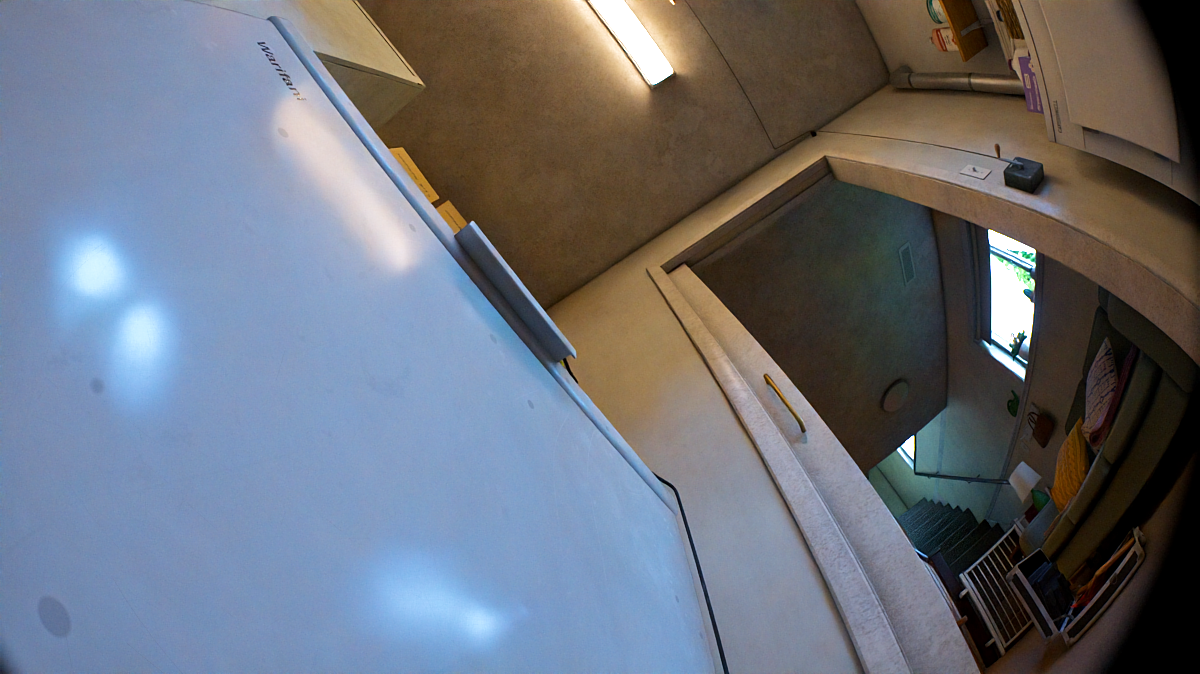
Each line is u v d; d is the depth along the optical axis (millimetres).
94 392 86
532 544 296
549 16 1675
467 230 530
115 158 125
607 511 459
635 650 305
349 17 1069
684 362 1192
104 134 117
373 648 134
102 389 90
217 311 167
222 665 73
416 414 276
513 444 370
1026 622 672
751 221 1730
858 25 1565
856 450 2888
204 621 80
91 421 80
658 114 1878
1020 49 485
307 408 194
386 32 1677
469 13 1659
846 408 2673
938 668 227
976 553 1886
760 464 751
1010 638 693
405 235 417
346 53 838
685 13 1648
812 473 685
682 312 1384
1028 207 543
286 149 291
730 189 2006
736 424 880
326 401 209
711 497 768
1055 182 478
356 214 349
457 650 171
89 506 64
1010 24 389
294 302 226
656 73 1737
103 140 117
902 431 2843
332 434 200
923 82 1284
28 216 66
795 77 1750
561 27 1700
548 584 278
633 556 440
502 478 321
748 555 607
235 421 148
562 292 2271
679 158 1968
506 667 186
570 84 1822
